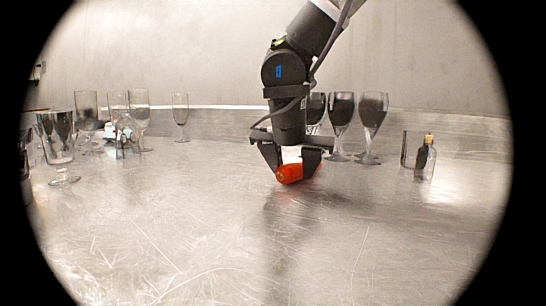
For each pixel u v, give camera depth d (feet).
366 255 0.691
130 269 0.602
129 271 0.593
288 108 0.953
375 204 1.082
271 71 0.869
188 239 0.779
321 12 0.736
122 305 0.468
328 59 2.433
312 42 0.805
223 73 2.969
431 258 0.647
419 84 2.133
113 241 0.733
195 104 3.247
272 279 0.595
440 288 0.512
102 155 2.126
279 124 1.080
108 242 0.723
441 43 1.965
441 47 1.974
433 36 1.981
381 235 0.804
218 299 0.519
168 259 0.663
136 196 1.145
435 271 0.584
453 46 1.923
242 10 2.689
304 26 0.780
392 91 2.250
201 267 0.636
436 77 2.055
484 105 1.911
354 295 0.528
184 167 1.738
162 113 3.414
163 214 0.960
